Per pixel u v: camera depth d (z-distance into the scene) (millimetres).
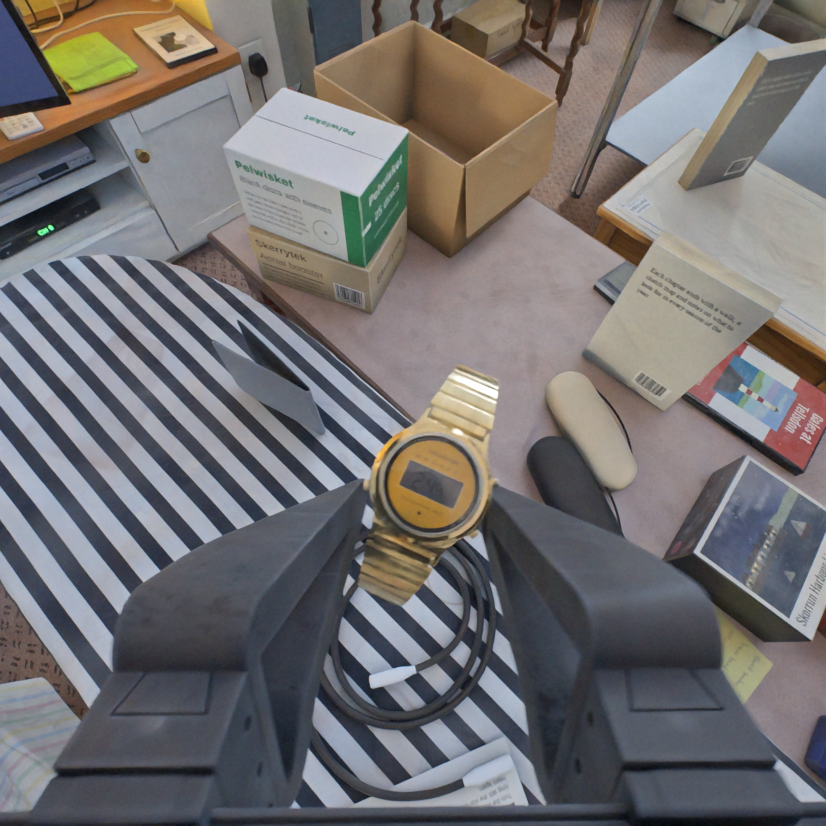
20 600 419
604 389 625
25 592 421
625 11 2553
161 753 57
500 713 405
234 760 63
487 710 406
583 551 86
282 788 84
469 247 721
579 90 2193
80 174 1201
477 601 437
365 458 499
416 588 120
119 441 489
